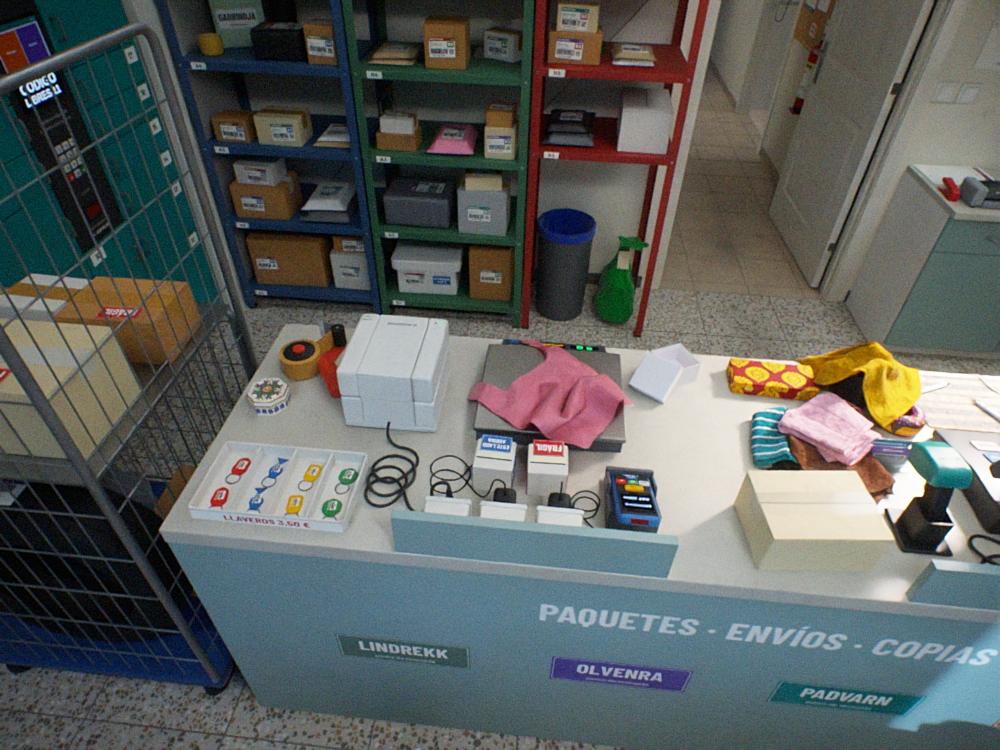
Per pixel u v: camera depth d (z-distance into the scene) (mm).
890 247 2981
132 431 1240
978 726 1359
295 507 1194
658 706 1448
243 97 2989
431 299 3116
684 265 3649
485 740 1707
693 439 1363
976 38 2551
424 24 2344
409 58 2489
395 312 3228
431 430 1347
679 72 2340
